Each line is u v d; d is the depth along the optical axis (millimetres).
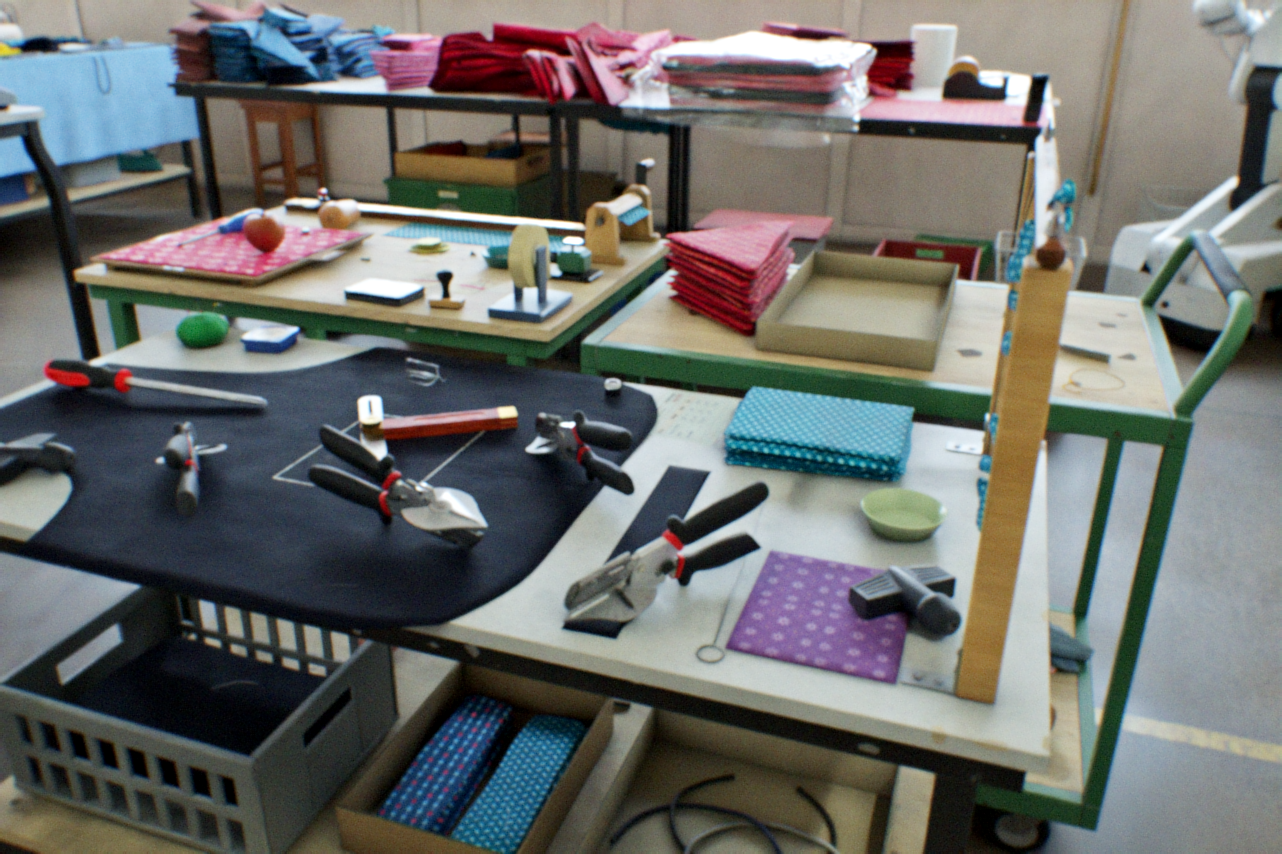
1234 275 1363
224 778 1273
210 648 1508
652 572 927
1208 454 3043
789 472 1181
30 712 1291
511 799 1322
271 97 3603
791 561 999
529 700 1520
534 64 3142
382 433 1245
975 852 1657
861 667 848
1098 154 4802
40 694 1375
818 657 860
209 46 3663
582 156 5702
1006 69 4847
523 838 1285
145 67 5249
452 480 1154
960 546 1032
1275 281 3803
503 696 1535
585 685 895
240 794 1214
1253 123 3853
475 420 1269
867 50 3562
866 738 818
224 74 3650
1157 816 1731
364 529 1051
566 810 1337
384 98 3446
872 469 1160
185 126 5550
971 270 4361
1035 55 4785
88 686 1452
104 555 1000
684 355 1478
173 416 1310
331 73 3713
